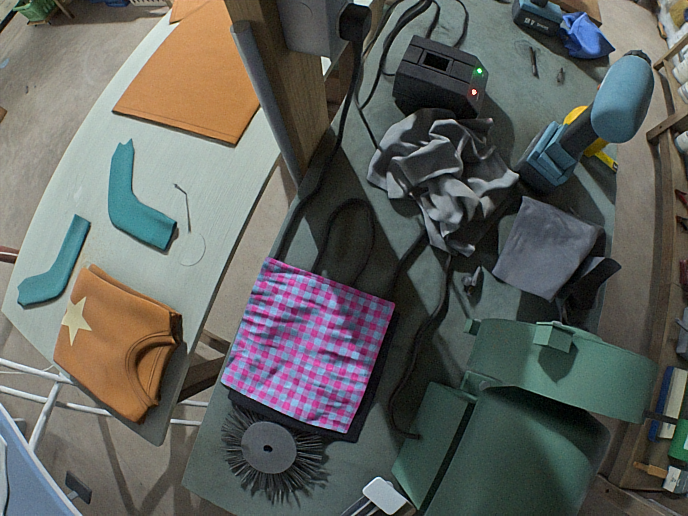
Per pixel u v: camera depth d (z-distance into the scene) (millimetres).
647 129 1454
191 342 458
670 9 1511
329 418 372
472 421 246
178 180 518
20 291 471
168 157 529
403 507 336
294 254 425
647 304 1222
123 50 1631
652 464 864
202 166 522
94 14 1789
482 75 432
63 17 1844
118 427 1136
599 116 234
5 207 1399
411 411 379
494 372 216
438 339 398
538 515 156
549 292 333
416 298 410
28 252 495
